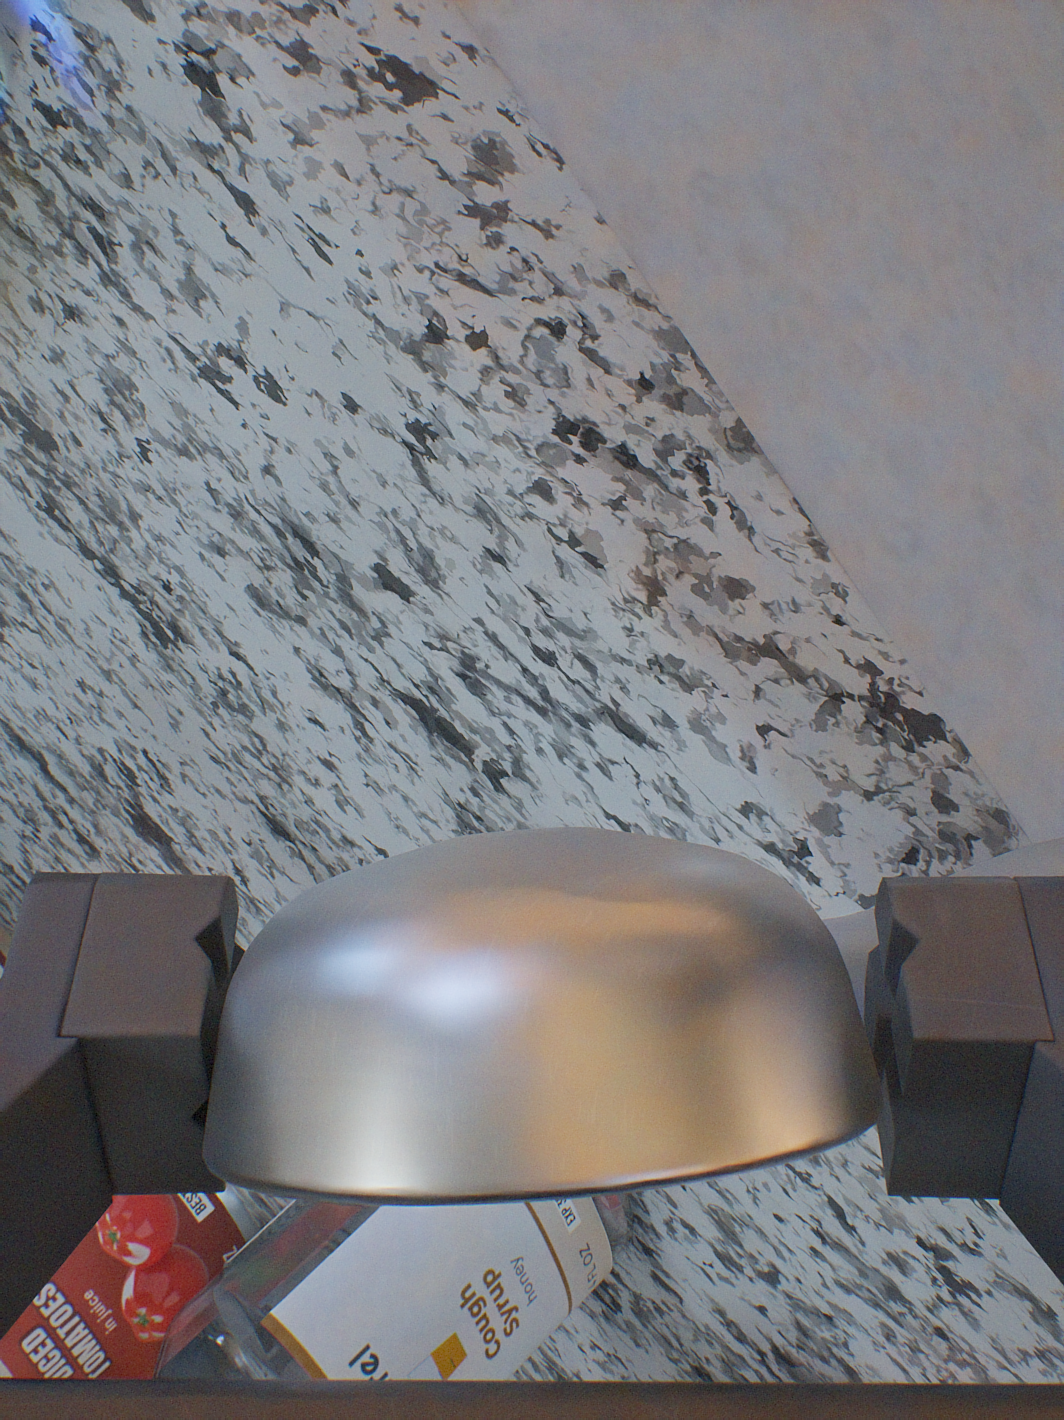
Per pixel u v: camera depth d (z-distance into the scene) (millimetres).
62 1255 149
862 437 364
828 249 370
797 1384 114
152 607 410
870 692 310
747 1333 404
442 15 301
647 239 352
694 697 297
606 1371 472
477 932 130
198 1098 146
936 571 365
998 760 363
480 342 292
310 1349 360
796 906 142
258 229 304
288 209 295
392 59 296
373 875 141
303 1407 111
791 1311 384
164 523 384
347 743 381
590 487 295
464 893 134
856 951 175
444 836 375
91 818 510
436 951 130
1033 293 390
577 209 305
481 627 323
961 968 146
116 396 368
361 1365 363
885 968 153
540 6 353
